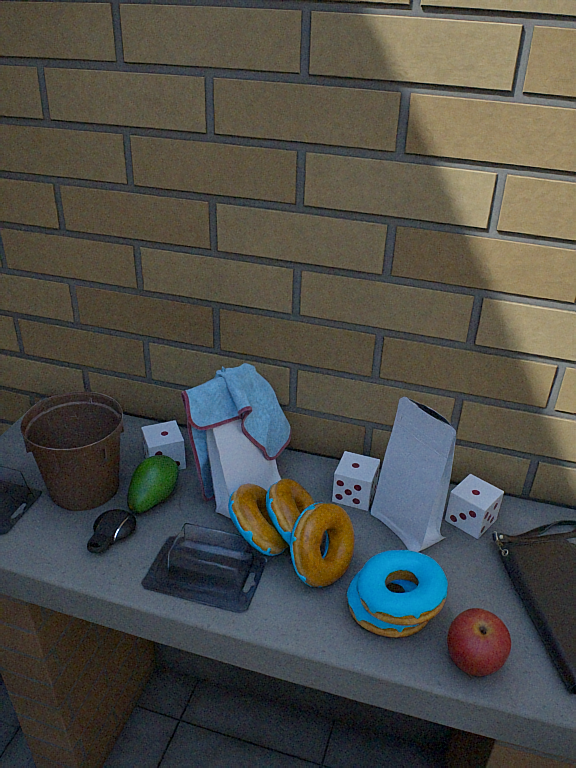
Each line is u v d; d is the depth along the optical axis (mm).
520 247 771
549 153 709
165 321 976
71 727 1114
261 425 878
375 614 714
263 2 718
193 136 821
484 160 733
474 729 706
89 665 1141
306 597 791
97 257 953
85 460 845
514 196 743
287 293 892
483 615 698
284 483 835
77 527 875
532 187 732
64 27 793
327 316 893
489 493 875
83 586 795
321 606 780
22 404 1158
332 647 734
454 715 703
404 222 799
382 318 870
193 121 808
